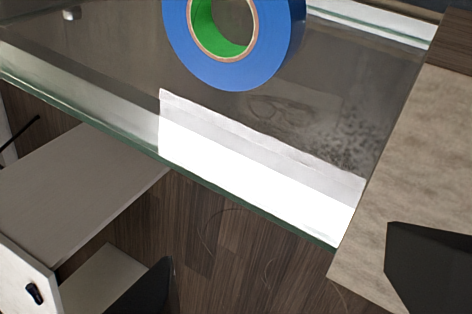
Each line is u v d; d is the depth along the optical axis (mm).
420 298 57
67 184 1570
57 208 1469
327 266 1615
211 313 2324
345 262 152
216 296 2198
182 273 2273
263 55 180
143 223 2227
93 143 1787
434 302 53
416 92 107
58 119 2160
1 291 1621
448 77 101
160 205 2045
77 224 1423
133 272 2430
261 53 180
